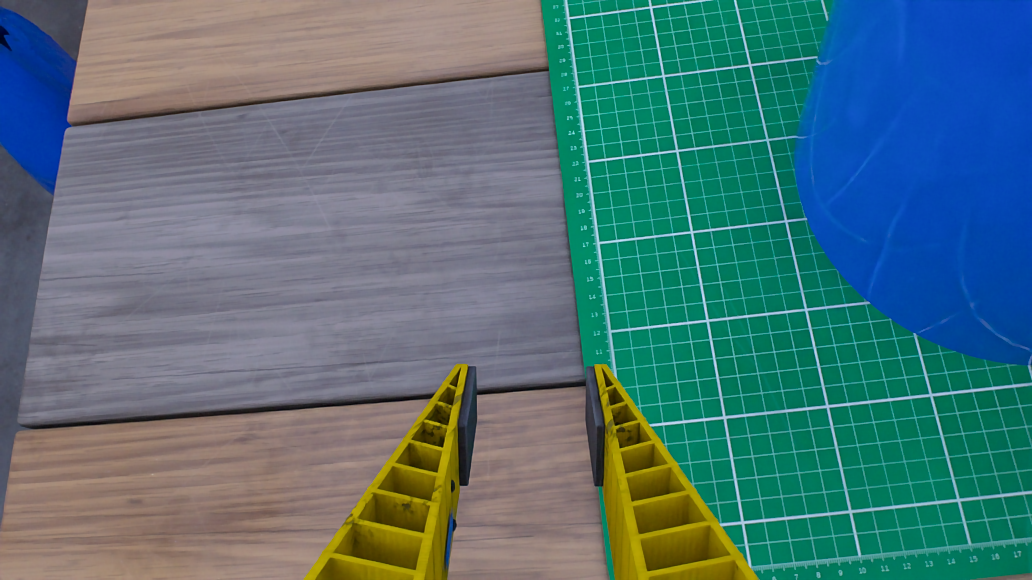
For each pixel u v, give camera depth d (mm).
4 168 1487
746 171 442
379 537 133
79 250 472
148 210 477
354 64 498
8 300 1385
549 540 387
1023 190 261
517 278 436
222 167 482
